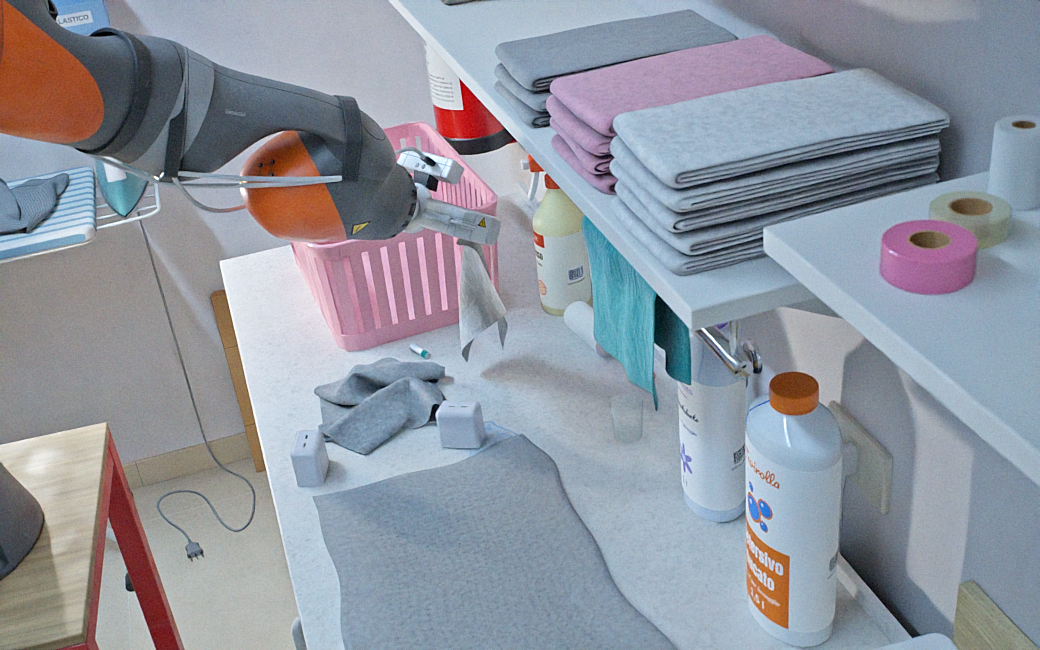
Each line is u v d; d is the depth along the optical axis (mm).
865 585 1243
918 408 1164
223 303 2874
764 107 1002
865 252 798
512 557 1360
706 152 932
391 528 1425
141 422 2982
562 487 1457
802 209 965
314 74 2714
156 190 2471
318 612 1320
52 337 2806
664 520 1393
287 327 1880
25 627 1351
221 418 3049
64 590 1399
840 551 1413
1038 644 1064
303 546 1419
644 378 1208
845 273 777
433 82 2232
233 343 2916
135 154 1180
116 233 2739
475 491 1470
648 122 1001
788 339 1409
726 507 1364
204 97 1183
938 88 1007
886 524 1286
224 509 2941
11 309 2744
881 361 1211
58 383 2864
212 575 2734
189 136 1181
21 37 1044
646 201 970
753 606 1234
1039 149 804
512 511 1430
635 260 1008
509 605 1294
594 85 1149
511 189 2553
